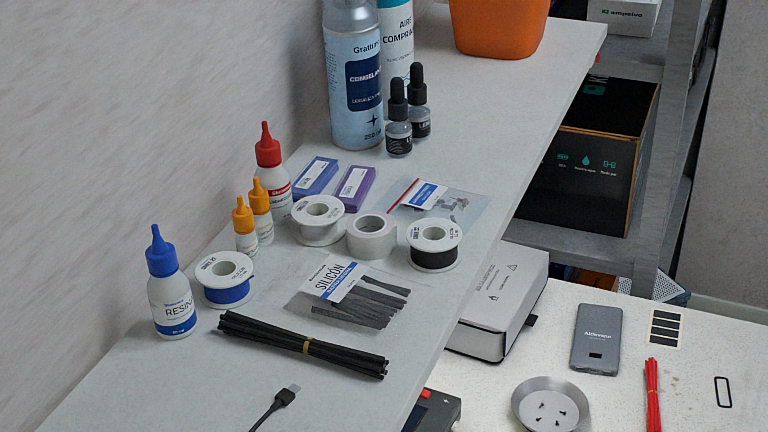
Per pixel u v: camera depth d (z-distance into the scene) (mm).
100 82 689
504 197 901
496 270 1404
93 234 717
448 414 1214
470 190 913
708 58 2107
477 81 1104
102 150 707
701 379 1304
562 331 1397
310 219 838
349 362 704
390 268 817
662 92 1314
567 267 1888
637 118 1495
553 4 1434
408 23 983
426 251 795
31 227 650
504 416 1262
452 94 1080
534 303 1420
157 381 713
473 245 839
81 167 688
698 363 1330
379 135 987
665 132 1346
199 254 845
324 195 869
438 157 966
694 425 1236
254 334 734
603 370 1311
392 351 730
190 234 849
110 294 753
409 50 1001
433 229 824
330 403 687
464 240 846
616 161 1486
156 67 750
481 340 1326
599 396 1286
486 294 1360
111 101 705
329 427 668
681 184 2332
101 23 677
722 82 2243
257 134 930
